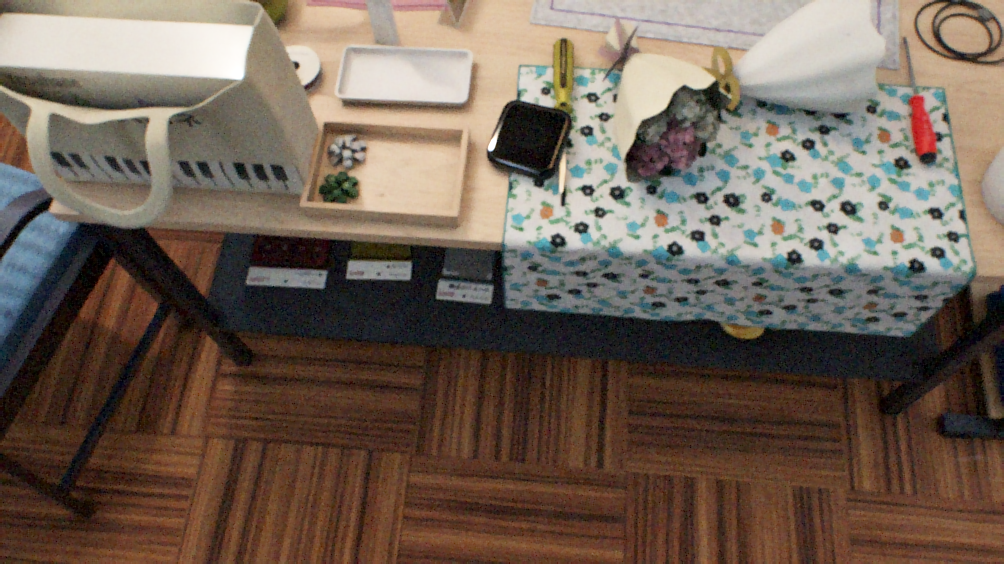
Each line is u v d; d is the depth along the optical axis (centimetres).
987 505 168.2
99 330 189.0
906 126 121.2
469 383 181.6
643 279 120.2
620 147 110.2
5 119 214.7
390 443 176.4
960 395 178.0
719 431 175.9
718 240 113.8
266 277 168.9
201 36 100.3
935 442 173.8
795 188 117.2
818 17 113.8
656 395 179.5
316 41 130.6
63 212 118.5
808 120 122.1
